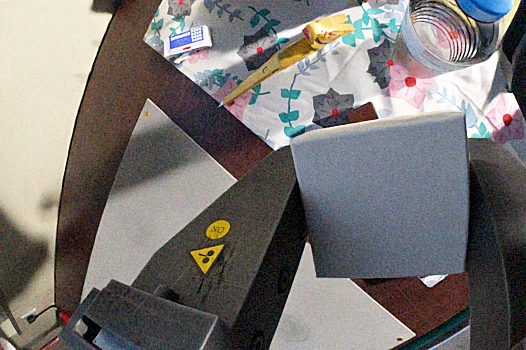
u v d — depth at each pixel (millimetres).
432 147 62
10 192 406
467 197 60
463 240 63
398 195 69
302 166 80
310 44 222
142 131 373
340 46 245
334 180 77
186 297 58
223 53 296
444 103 218
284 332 364
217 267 63
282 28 263
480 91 198
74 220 545
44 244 617
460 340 248
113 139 410
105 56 377
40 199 505
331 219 80
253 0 266
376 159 70
